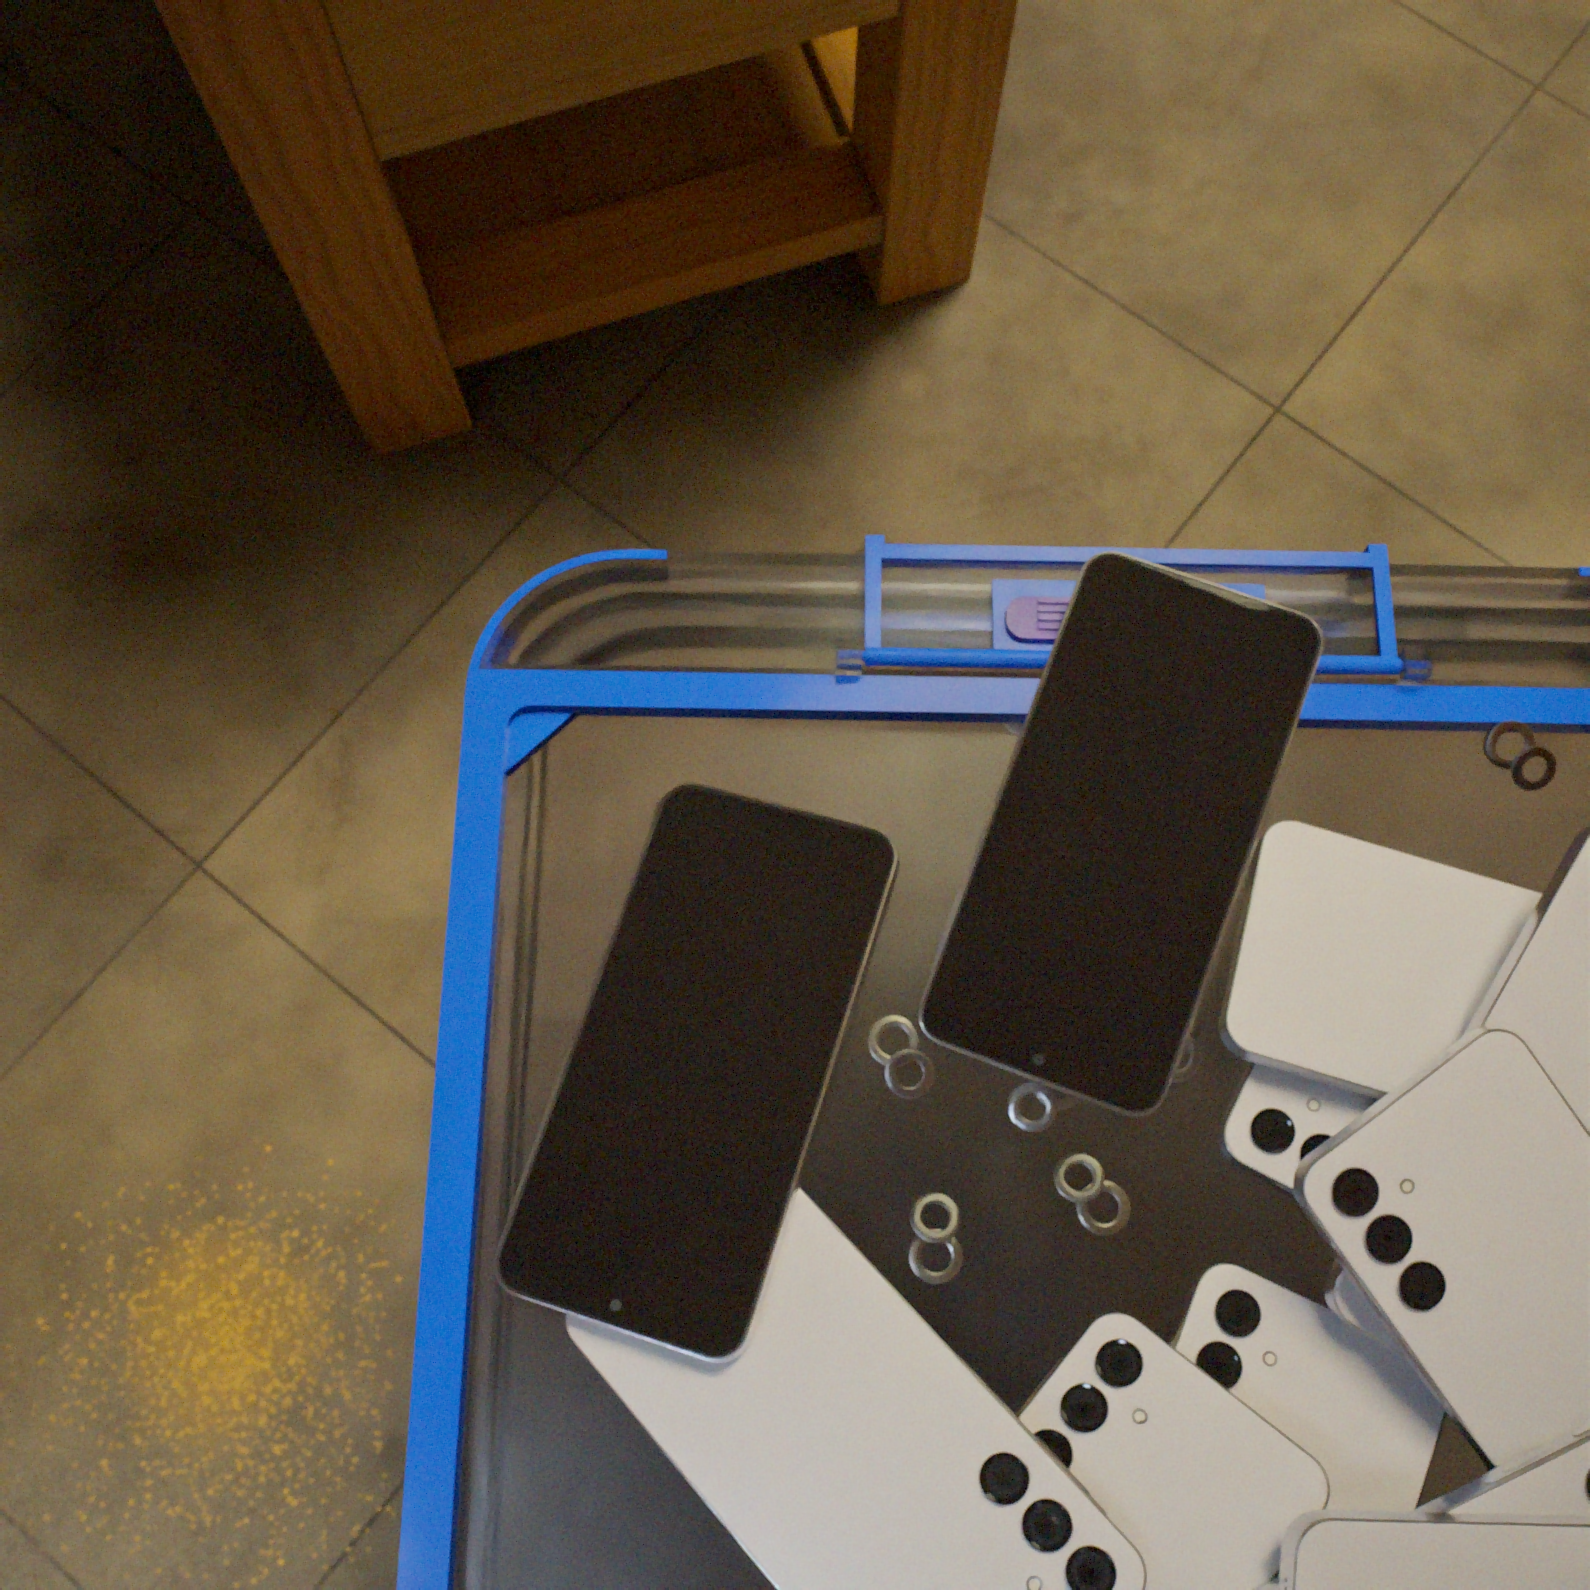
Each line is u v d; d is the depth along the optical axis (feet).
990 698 1.789
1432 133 3.544
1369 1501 1.549
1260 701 1.714
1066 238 3.472
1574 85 3.580
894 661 1.781
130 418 3.365
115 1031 3.006
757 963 1.686
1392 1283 1.532
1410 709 1.782
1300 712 1.708
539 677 1.799
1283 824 1.735
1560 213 3.485
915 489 3.307
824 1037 1.649
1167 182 3.511
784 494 3.306
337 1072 2.983
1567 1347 1.539
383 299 2.876
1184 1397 1.547
